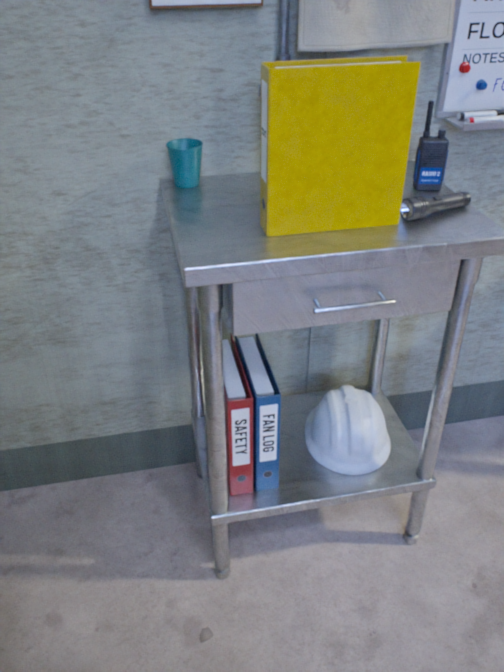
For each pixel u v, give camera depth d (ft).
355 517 5.790
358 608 5.026
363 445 5.049
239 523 5.736
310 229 3.848
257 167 4.823
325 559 5.411
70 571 5.319
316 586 5.193
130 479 6.191
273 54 4.399
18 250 4.790
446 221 4.003
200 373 5.461
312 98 3.414
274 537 5.605
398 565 5.359
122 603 5.069
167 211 4.281
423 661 4.666
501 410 6.919
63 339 5.294
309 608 5.027
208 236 3.824
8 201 4.574
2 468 5.914
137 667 4.635
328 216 3.826
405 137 3.655
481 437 6.677
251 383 4.596
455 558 5.416
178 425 6.073
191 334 5.225
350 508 5.878
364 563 5.377
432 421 4.746
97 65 4.206
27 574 5.296
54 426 5.771
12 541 5.577
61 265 4.929
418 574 5.285
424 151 4.280
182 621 4.937
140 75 4.295
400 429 5.587
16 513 5.840
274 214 3.741
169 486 6.113
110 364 5.528
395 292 3.945
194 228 3.924
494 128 4.663
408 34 4.308
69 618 4.961
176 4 4.008
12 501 5.961
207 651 4.734
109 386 5.655
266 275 3.607
